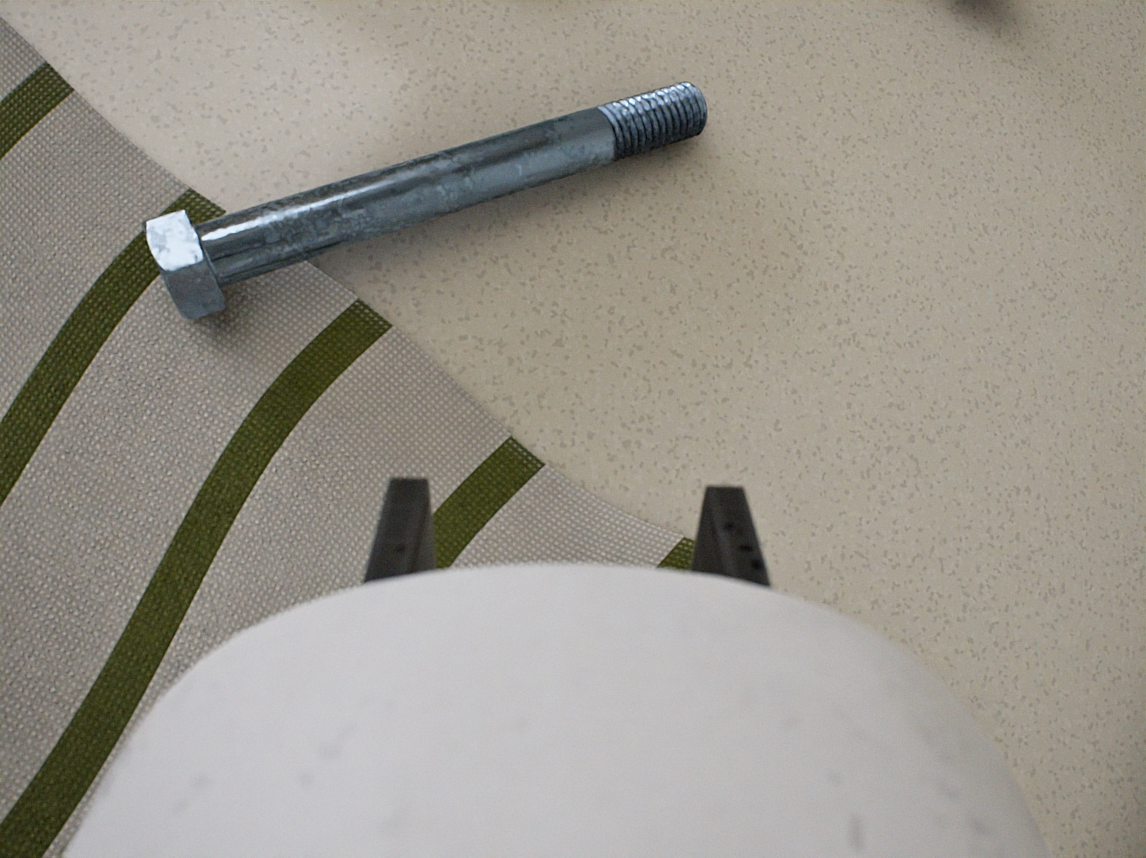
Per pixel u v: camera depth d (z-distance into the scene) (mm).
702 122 231
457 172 204
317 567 193
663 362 224
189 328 198
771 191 244
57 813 170
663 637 53
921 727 54
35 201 197
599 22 244
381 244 215
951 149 262
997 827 50
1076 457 245
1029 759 220
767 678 52
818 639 57
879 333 240
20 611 177
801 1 263
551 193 228
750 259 237
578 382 217
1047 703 225
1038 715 224
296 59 221
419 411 205
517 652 51
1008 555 233
